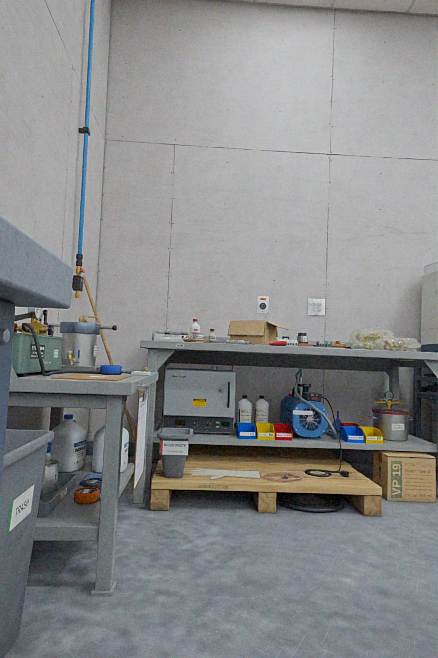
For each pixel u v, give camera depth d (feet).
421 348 10.591
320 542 5.946
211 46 11.240
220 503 7.343
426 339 10.380
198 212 10.964
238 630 3.970
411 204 11.265
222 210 10.999
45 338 5.203
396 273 11.134
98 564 4.479
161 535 5.954
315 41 11.393
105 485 4.529
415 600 4.618
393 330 11.041
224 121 11.141
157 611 4.209
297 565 5.254
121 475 6.443
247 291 10.907
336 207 11.158
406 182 11.293
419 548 5.917
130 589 4.577
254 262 10.961
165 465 7.080
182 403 8.384
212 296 10.854
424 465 7.944
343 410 10.852
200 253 10.904
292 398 9.210
